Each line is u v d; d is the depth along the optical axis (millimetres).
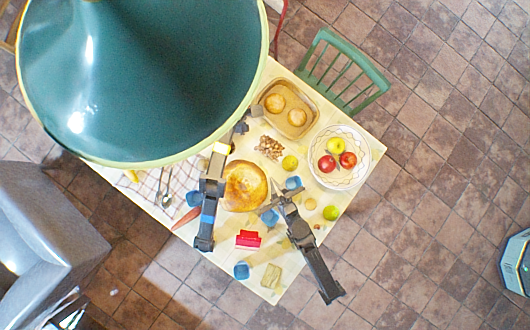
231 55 394
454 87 2310
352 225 2194
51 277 1342
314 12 2245
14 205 1340
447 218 2255
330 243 2176
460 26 2339
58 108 373
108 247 1731
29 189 1493
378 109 2248
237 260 1365
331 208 1343
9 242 1534
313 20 2241
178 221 1326
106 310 2034
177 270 2086
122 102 363
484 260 2264
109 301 2038
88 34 319
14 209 1339
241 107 427
